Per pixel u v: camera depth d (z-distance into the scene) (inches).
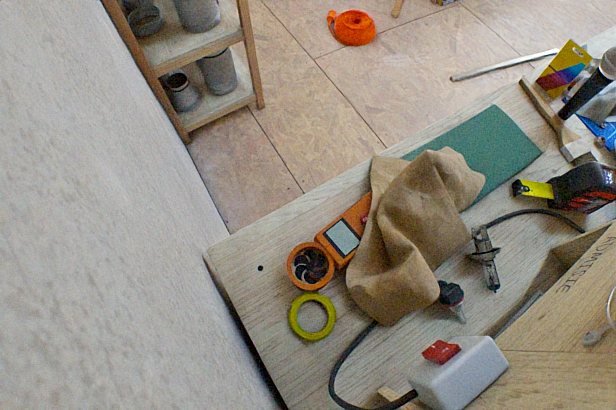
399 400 9.23
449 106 62.85
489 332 14.96
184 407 5.74
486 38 71.91
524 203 17.78
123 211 8.43
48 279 3.95
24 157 4.73
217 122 60.24
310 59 67.14
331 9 74.22
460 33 72.17
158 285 8.15
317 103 62.34
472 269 16.22
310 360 14.45
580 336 6.84
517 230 17.11
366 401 13.77
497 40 71.83
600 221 17.40
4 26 5.82
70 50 10.53
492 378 7.82
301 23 71.89
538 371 6.83
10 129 4.63
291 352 14.58
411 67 66.89
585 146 18.90
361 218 15.84
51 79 7.47
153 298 7.34
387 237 14.77
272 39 69.54
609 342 5.78
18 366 2.74
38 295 3.59
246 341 15.72
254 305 15.40
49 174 5.34
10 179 4.10
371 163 18.61
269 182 55.36
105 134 10.30
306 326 15.06
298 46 68.71
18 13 6.89
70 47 10.71
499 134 19.35
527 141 19.17
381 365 14.39
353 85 64.39
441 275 16.09
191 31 43.93
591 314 7.36
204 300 12.11
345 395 13.87
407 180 14.94
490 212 17.52
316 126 60.14
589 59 17.50
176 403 5.54
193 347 8.13
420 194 15.12
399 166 18.10
